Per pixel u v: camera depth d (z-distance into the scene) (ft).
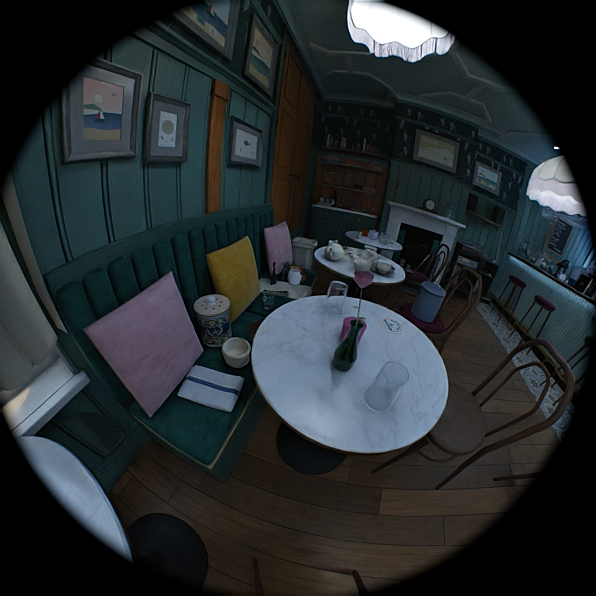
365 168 8.129
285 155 5.269
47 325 0.926
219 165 2.929
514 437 1.053
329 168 9.345
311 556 1.280
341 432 1.097
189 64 1.371
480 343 5.497
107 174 1.328
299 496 2.140
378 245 5.484
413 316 3.918
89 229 1.354
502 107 2.924
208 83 1.868
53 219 0.937
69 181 0.960
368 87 5.599
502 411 2.957
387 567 1.019
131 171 1.590
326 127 8.266
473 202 6.832
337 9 1.833
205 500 1.883
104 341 1.272
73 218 1.138
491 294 8.520
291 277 4.592
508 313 7.222
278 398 1.303
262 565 1.144
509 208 6.296
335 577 1.001
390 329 2.073
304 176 7.601
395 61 3.312
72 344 1.305
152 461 2.189
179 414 1.846
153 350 1.712
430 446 2.709
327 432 1.097
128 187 1.644
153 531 1.188
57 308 1.110
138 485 1.741
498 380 3.889
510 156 5.043
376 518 1.715
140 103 1.218
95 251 1.383
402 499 1.918
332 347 1.794
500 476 1.670
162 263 2.206
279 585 0.924
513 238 6.937
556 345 3.585
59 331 1.158
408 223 8.244
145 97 1.223
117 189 1.518
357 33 1.264
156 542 1.058
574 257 4.956
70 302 1.124
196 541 1.266
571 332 3.003
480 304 8.431
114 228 1.658
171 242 2.353
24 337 0.663
